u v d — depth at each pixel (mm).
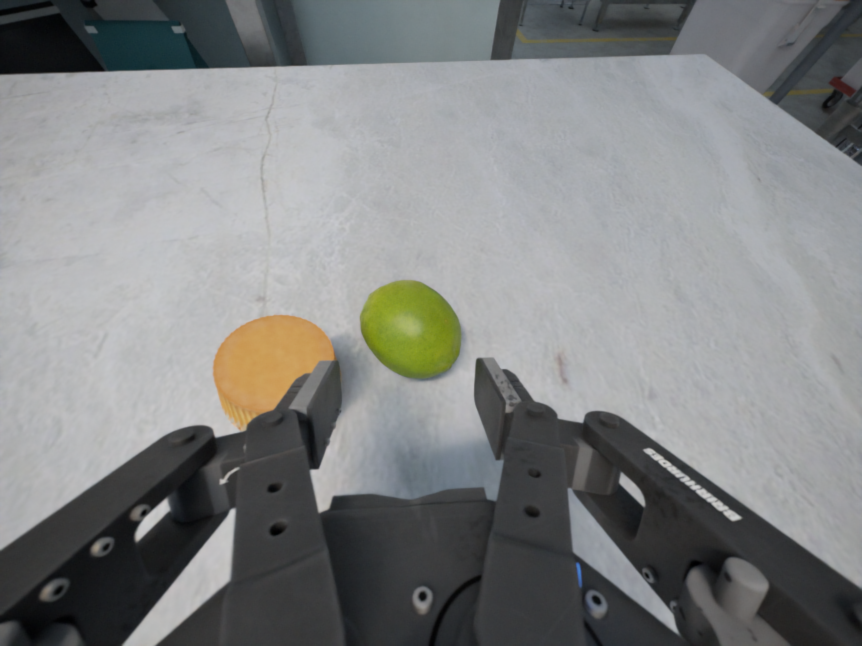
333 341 222
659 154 363
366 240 271
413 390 207
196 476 73
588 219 301
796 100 2308
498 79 434
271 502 53
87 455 178
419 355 172
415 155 336
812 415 214
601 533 173
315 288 243
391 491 177
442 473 184
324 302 238
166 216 272
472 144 352
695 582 54
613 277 266
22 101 345
